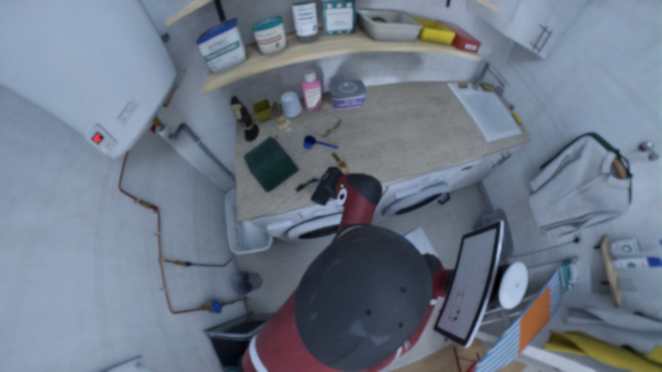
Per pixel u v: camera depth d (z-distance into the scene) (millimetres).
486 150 860
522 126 959
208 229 1219
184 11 222
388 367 1097
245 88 817
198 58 558
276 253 1541
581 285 353
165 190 816
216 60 485
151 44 240
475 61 903
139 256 472
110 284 238
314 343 96
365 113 939
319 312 104
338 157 841
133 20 134
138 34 172
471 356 1002
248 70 521
